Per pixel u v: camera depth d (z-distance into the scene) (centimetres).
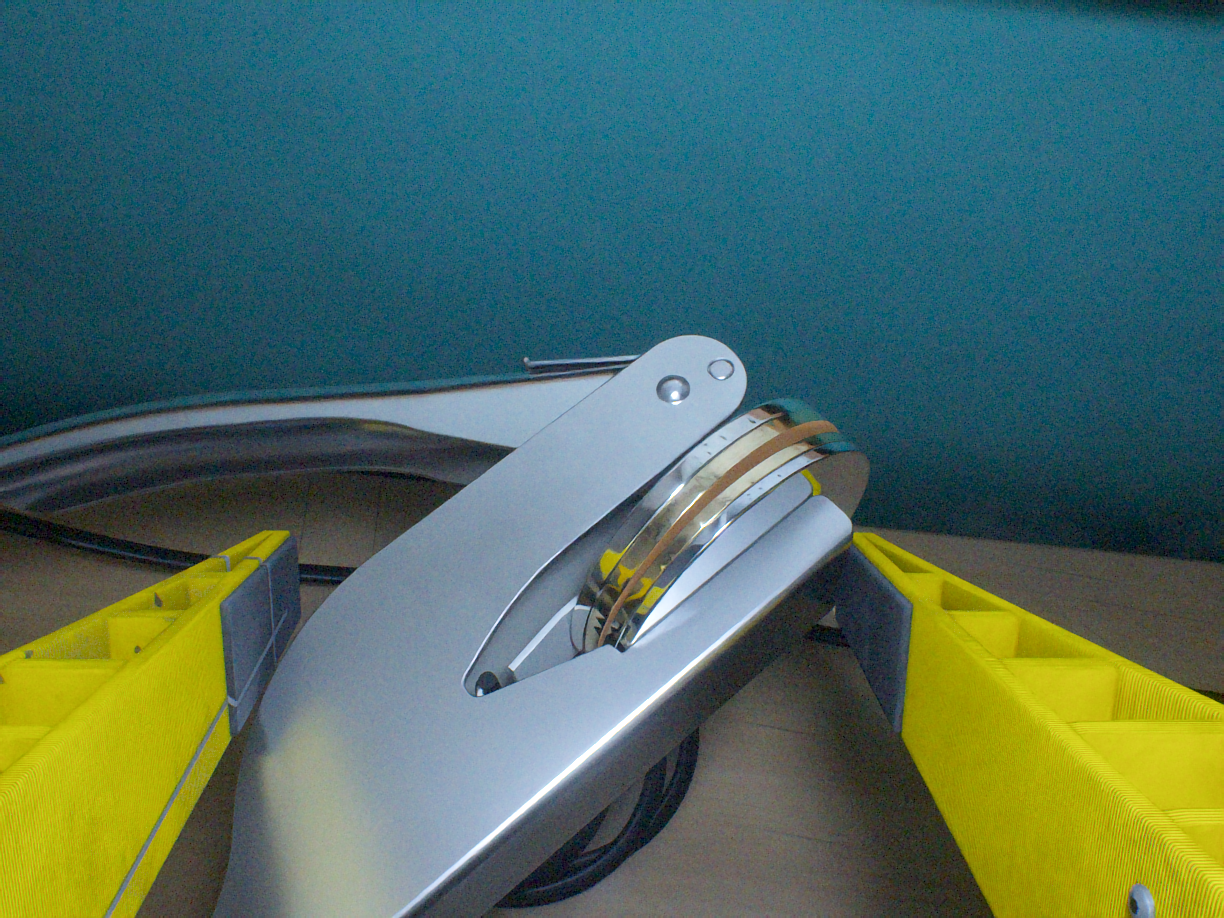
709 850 32.8
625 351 32.6
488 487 15.2
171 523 36.7
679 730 14.9
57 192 28.2
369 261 29.7
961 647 11.4
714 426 15.4
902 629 13.0
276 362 34.9
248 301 31.9
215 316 32.8
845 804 33.7
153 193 27.9
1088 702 10.9
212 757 12.4
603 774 13.7
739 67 22.7
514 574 14.5
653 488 13.7
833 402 34.2
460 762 13.2
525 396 16.4
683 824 33.1
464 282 30.2
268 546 14.9
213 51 23.5
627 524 13.7
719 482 13.6
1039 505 39.3
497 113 24.4
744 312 30.4
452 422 16.2
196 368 35.6
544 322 31.6
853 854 33.0
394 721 13.6
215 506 37.1
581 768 13.1
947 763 11.7
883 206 26.1
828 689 35.4
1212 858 7.2
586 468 15.2
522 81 23.5
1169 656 36.7
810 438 14.2
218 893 31.3
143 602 12.5
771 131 24.2
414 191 27.0
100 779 9.5
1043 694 10.9
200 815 32.3
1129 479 37.0
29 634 34.6
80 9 22.8
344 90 24.2
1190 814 7.9
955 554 38.0
